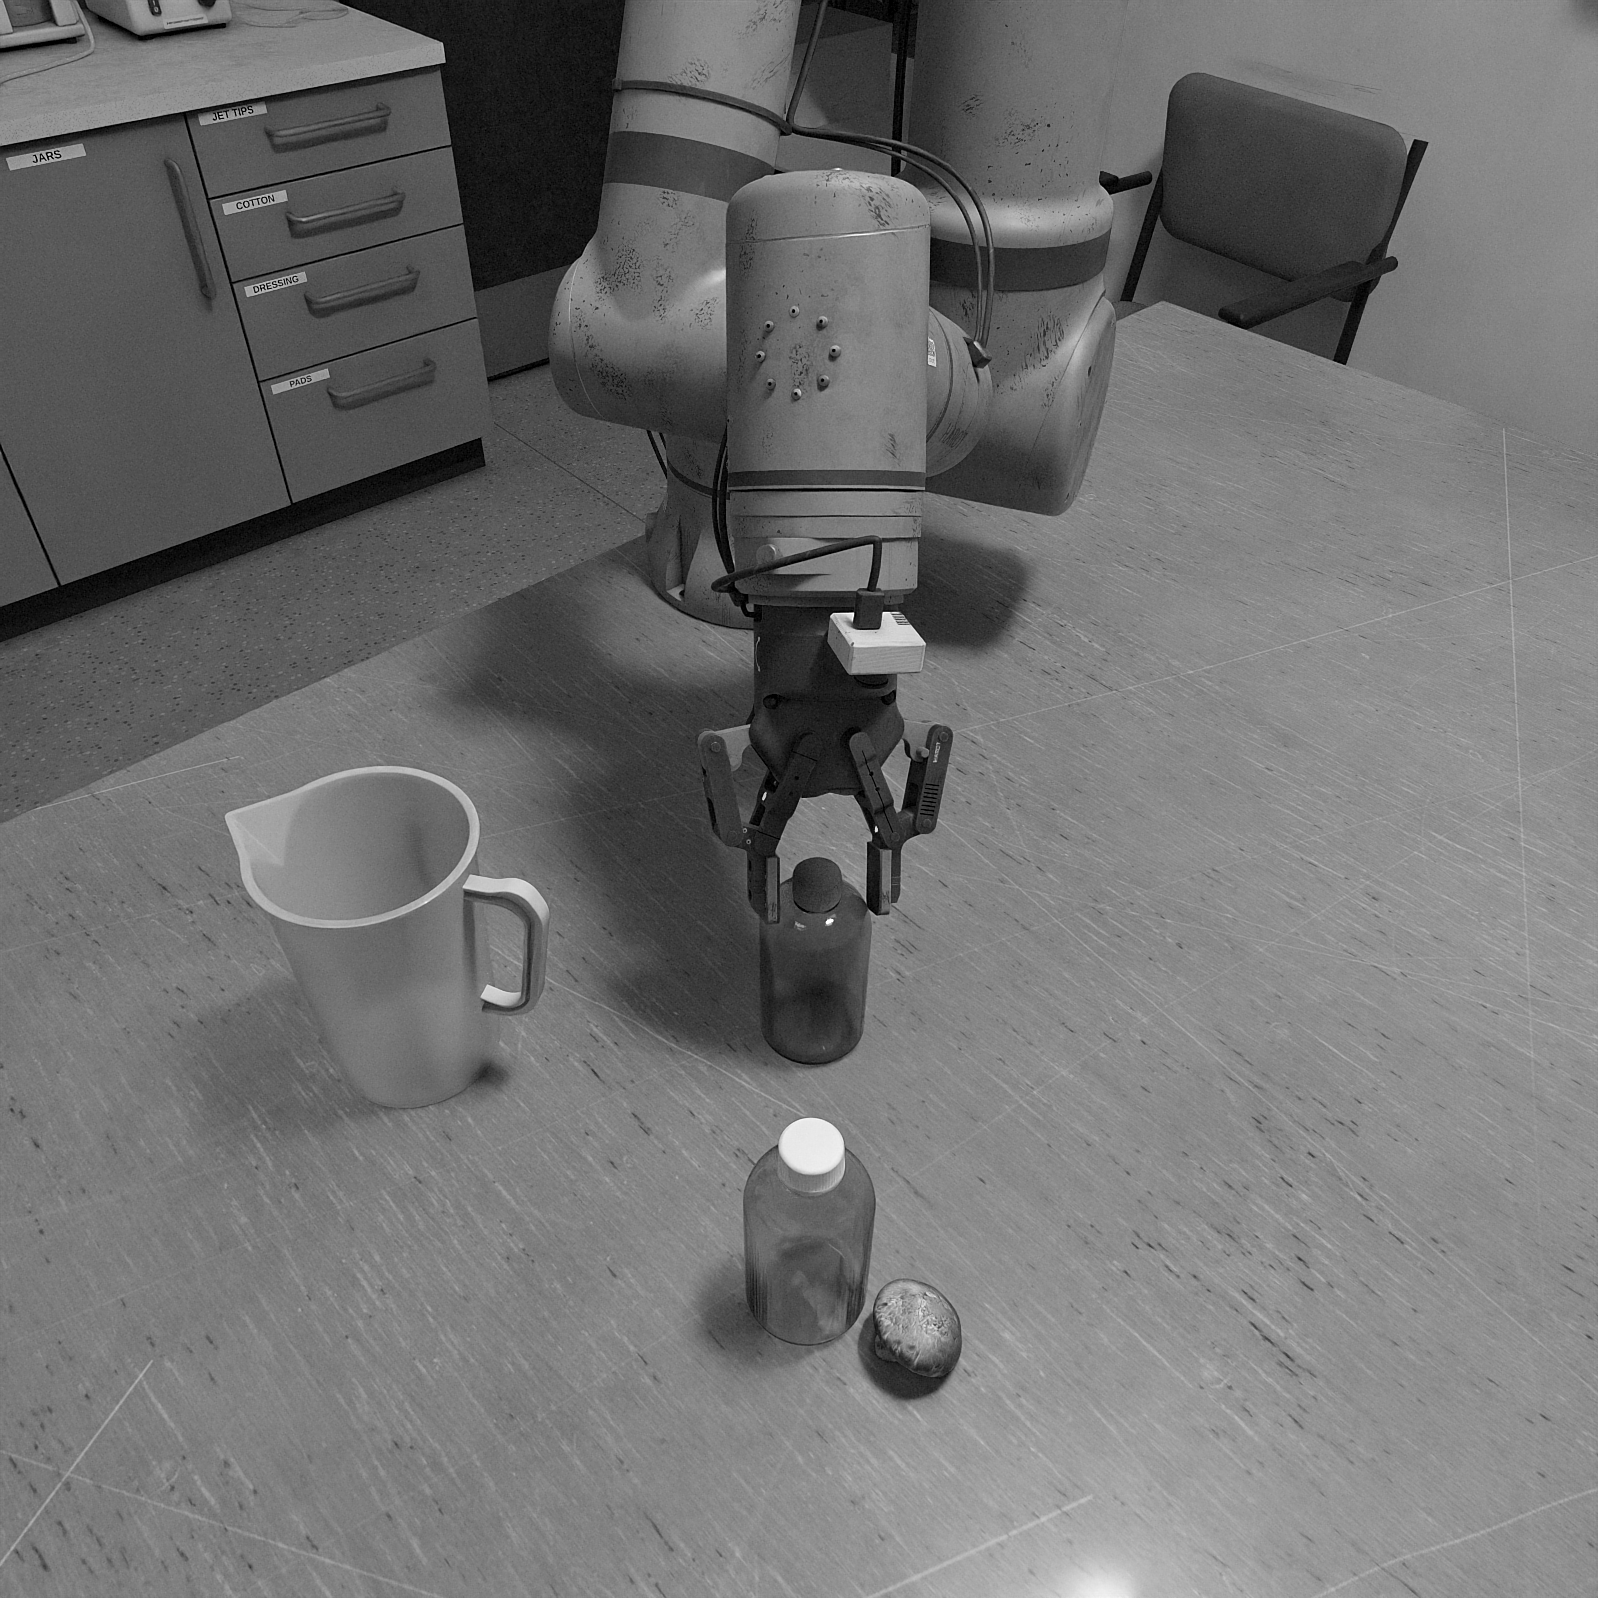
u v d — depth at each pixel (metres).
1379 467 1.317
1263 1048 0.789
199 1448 0.613
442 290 2.479
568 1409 0.628
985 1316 0.665
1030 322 0.885
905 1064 0.778
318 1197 0.709
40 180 1.961
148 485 2.302
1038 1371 0.644
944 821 0.931
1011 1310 0.667
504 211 2.914
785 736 0.681
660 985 0.819
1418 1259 0.690
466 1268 0.680
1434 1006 0.814
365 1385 0.636
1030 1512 0.597
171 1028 0.791
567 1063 0.775
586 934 0.850
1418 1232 0.701
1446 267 2.108
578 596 1.133
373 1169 0.722
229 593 2.464
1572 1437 0.624
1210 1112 0.755
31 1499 0.596
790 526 0.631
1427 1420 0.629
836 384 0.613
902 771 0.970
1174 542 1.209
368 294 2.387
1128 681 1.054
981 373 0.783
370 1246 0.689
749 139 0.740
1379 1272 0.684
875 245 0.604
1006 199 0.845
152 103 1.988
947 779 0.964
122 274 2.101
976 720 1.015
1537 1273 0.685
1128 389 1.440
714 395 0.758
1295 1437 0.623
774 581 0.642
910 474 0.641
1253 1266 0.686
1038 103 0.810
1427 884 0.891
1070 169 0.843
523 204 2.935
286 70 2.088
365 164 2.271
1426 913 0.872
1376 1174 0.727
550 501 2.724
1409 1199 0.716
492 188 2.867
